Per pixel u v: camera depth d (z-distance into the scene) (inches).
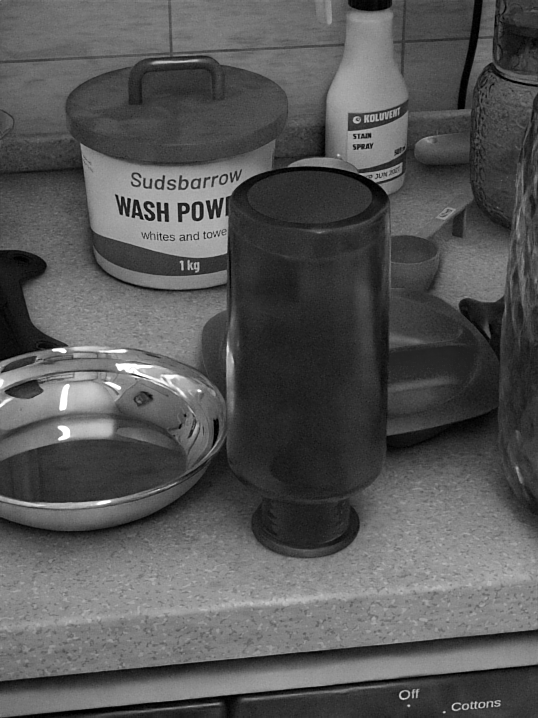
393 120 52.82
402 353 43.30
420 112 57.14
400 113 52.96
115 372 42.93
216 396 40.88
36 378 42.70
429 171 55.82
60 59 55.97
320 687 39.52
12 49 55.56
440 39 57.56
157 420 42.29
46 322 46.95
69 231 51.93
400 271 47.50
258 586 36.73
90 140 46.55
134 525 38.68
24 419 42.33
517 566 37.34
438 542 38.11
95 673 38.44
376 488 39.95
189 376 41.87
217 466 40.76
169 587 36.70
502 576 37.03
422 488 39.95
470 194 54.26
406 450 41.36
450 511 39.14
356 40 51.61
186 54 56.51
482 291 48.52
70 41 55.71
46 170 55.81
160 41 56.16
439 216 50.04
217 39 56.41
